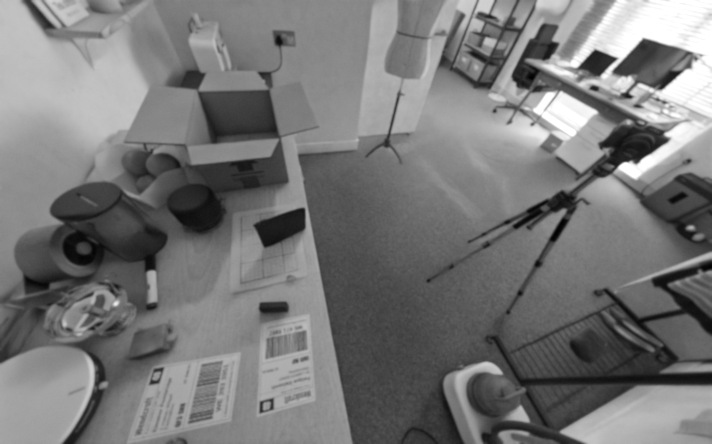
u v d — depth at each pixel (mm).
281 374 410
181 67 1448
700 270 900
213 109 751
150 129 527
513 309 1478
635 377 719
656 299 1415
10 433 303
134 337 395
